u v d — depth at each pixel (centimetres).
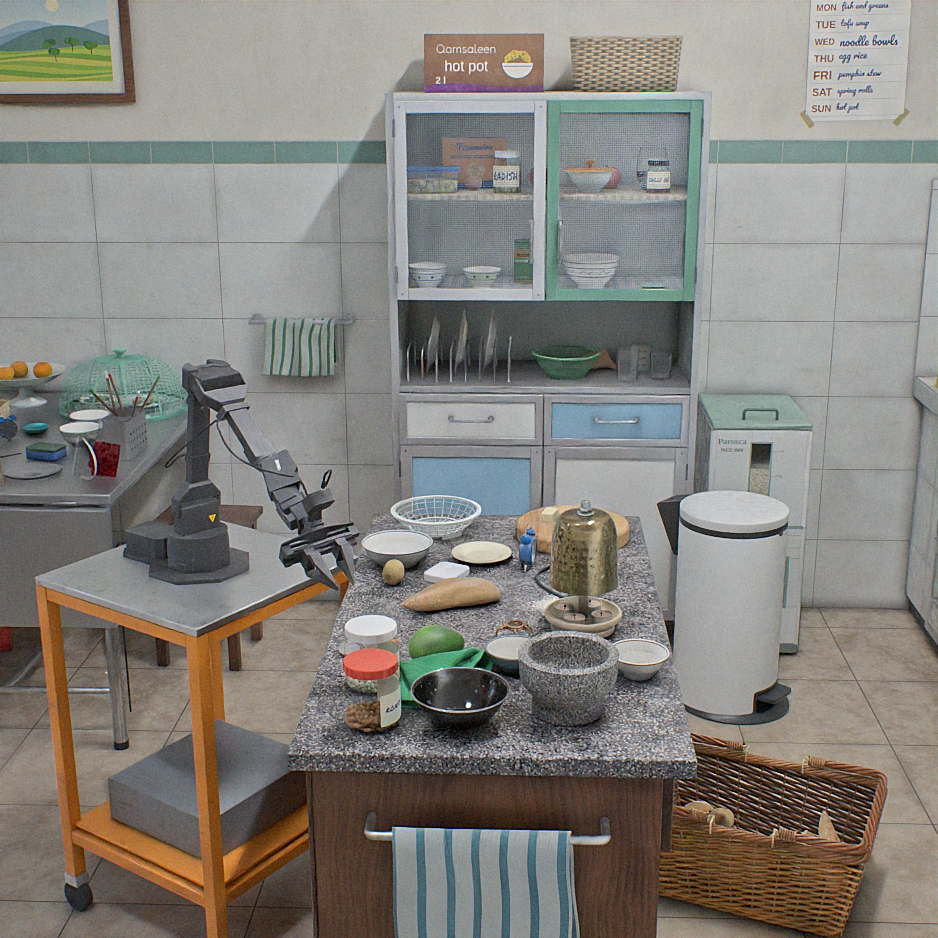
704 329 428.1
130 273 431.6
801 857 274.2
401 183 377.8
